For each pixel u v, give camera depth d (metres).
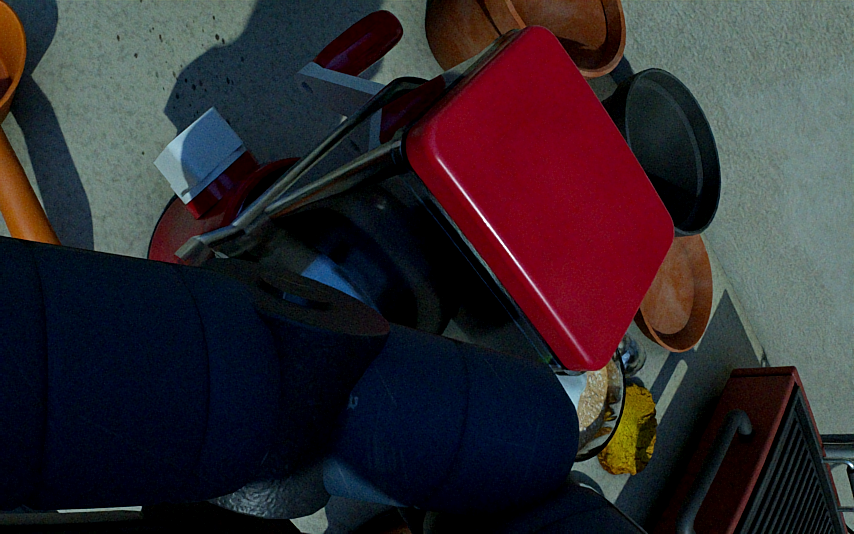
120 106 0.335
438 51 0.456
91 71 0.325
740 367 0.666
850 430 0.708
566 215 0.154
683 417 0.594
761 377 0.580
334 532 0.384
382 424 0.050
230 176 0.286
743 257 0.651
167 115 0.351
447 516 0.065
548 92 0.156
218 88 0.370
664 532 0.514
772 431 0.521
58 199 0.311
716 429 0.570
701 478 0.485
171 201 0.349
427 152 0.135
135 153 0.339
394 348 0.053
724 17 0.480
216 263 0.053
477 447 0.053
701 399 0.614
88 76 0.324
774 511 0.535
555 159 0.154
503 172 0.144
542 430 0.056
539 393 0.057
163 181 0.347
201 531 0.054
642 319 0.540
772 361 0.724
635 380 0.555
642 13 0.528
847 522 0.834
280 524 0.061
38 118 0.306
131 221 0.335
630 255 0.166
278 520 0.062
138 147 0.340
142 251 0.337
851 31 0.408
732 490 0.500
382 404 0.050
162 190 0.347
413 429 0.051
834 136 0.485
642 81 0.468
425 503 0.056
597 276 0.158
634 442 0.530
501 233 0.142
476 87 0.143
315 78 0.301
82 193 0.320
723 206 0.623
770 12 0.448
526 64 0.152
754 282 0.663
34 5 0.304
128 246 0.333
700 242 0.602
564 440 0.057
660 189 0.522
